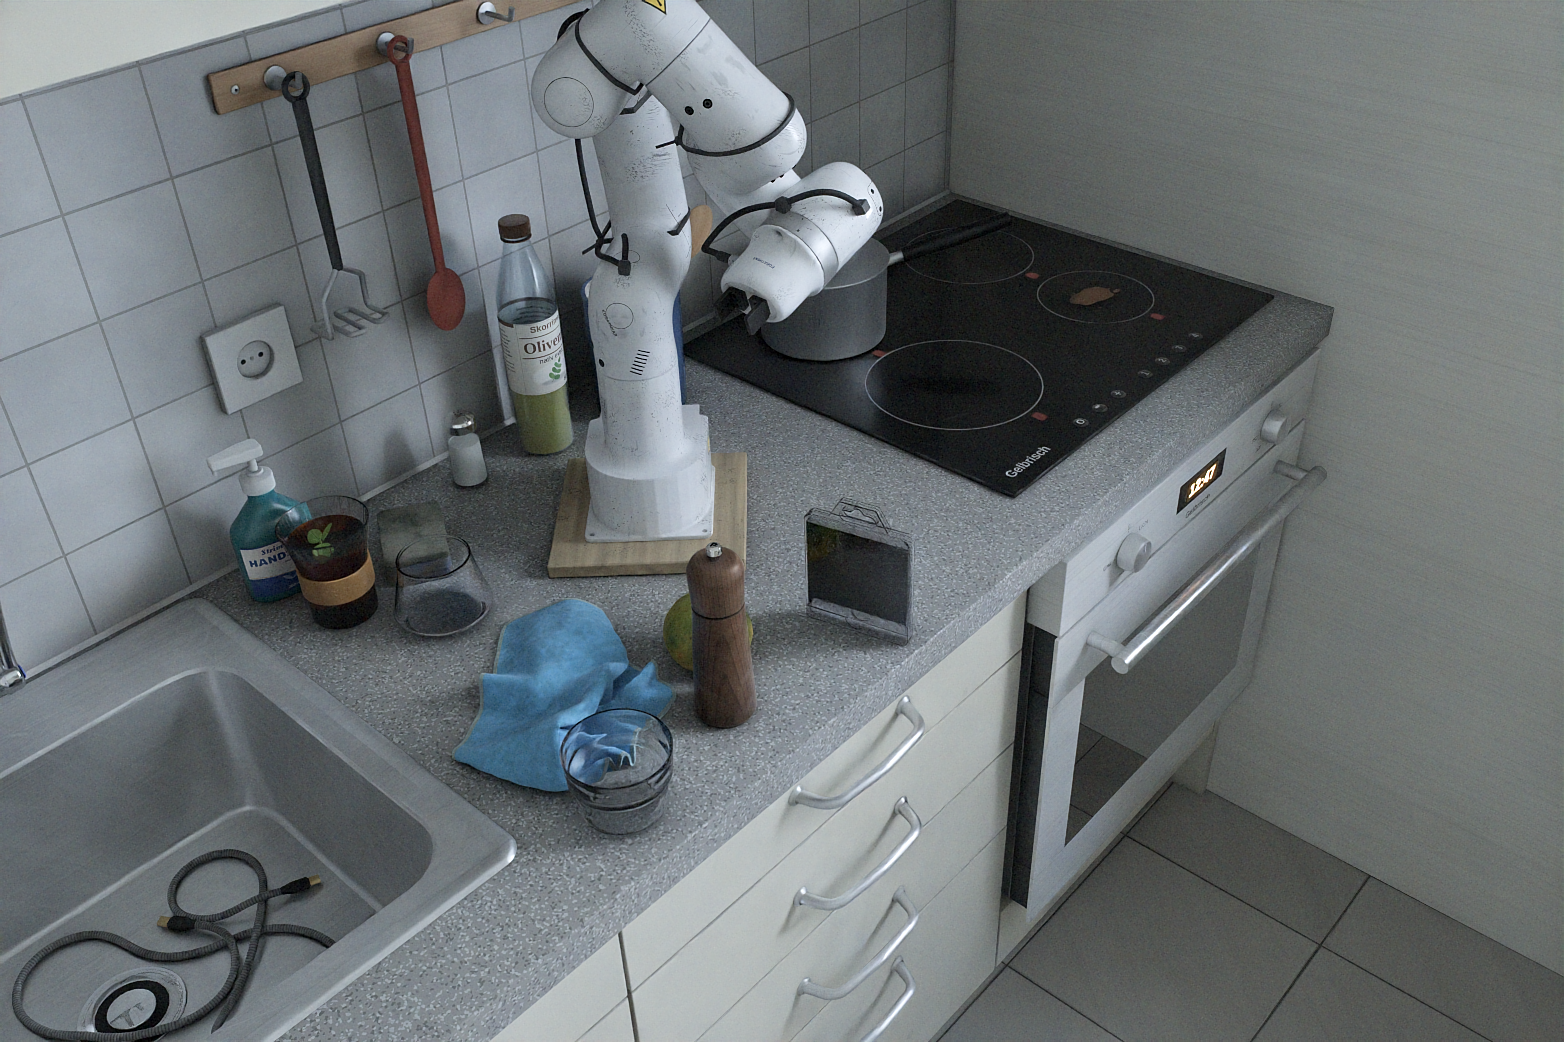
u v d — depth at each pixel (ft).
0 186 3.769
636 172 4.505
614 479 4.612
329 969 3.435
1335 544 6.539
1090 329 5.874
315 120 4.383
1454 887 6.974
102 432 4.246
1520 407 5.659
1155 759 6.472
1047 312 6.007
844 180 4.061
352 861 4.315
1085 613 5.190
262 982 4.090
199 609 4.584
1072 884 7.325
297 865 4.441
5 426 4.020
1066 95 6.418
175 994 4.061
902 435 5.265
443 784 3.918
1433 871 7.017
